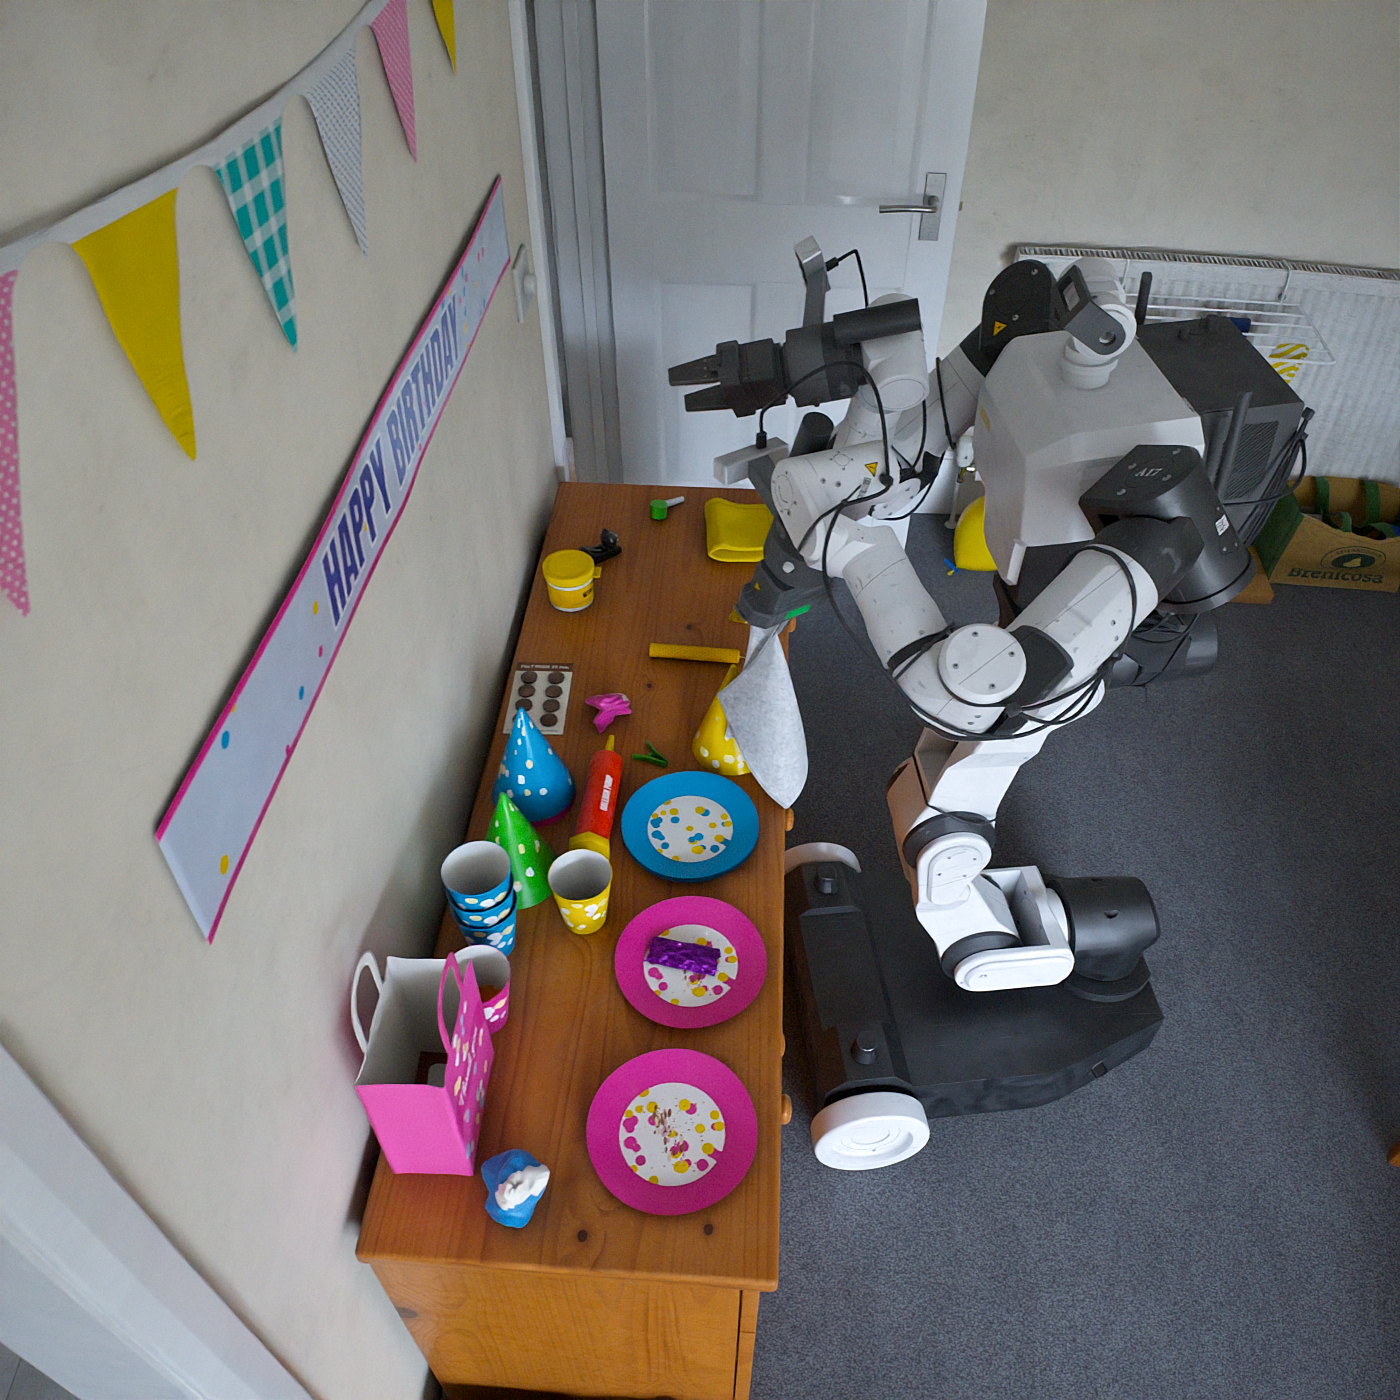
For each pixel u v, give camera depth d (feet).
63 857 2.190
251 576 2.952
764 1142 4.041
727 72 7.910
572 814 5.062
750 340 9.337
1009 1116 7.009
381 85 3.692
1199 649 5.111
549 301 6.403
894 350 4.268
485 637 5.468
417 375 4.198
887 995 6.897
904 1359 6.071
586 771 5.239
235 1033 2.987
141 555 2.422
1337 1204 6.603
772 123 8.125
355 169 3.444
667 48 7.828
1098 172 8.997
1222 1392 5.905
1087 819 8.614
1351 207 8.984
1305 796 8.778
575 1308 4.138
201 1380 2.726
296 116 3.051
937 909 6.290
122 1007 2.426
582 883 4.682
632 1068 4.194
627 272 8.965
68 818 2.202
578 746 5.348
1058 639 3.571
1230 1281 6.318
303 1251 3.518
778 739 4.889
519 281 5.750
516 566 6.088
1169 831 8.539
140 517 2.409
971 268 9.624
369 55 3.558
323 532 3.322
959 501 11.184
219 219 2.667
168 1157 2.645
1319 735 9.222
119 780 2.380
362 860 3.895
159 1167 2.603
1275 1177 6.731
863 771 8.938
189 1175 2.753
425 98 4.167
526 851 4.615
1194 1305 6.234
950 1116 6.864
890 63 7.798
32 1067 2.102
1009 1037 6.756
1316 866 8.317
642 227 8.709
